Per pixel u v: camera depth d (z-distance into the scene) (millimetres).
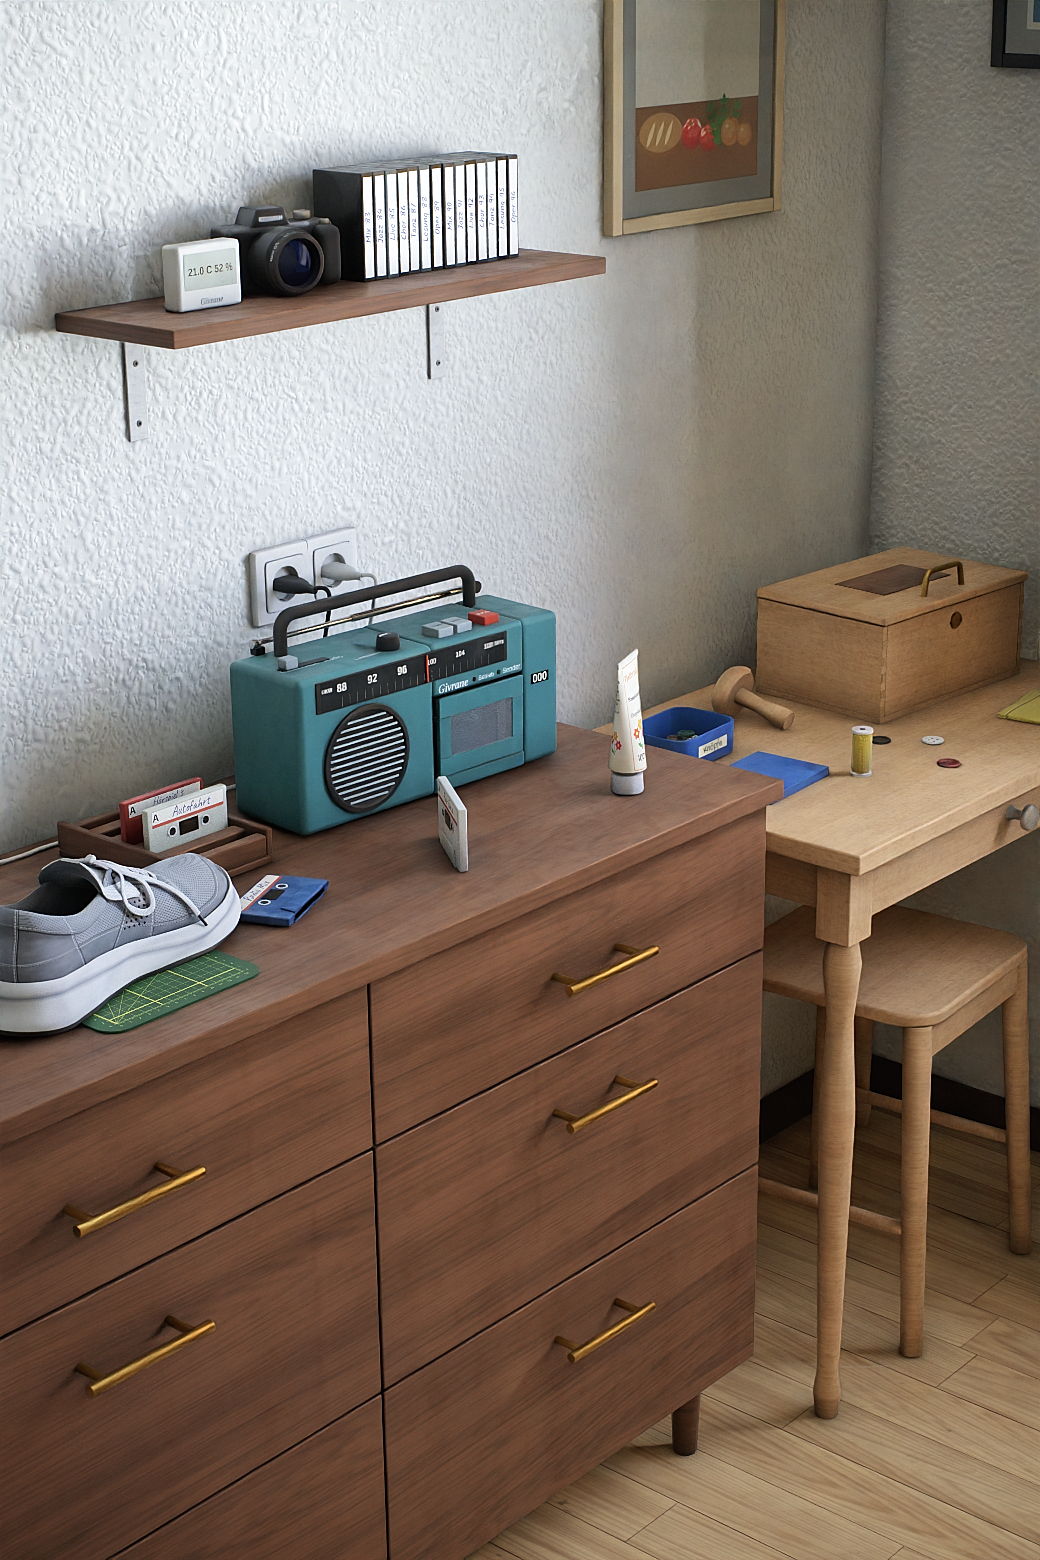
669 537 3201
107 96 2382
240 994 2142
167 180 2459
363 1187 2287
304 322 2406
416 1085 2314
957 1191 3514
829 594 3165
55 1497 2071
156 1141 2072
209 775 2675
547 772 2678
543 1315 2546
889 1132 3684
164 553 2560
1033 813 2977
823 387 3391
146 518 2532
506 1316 2502
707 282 3148
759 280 3230
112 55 2376
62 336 2403
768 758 2959
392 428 2774
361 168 2566
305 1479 2313
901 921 3267
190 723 2638
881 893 2811
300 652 2527
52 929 2049
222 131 2499
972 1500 2836
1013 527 3395
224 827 2445
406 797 2571
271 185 2563
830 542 3484
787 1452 2928
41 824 2513
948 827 2817
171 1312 2129
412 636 2579
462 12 2718
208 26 2457
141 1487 2147
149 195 2446
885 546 3540
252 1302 2205
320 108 2592
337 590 2746
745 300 3216
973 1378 3070
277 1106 2176
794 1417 2995
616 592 3142
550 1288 2552
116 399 2470
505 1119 2427
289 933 2268
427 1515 2469
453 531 2887
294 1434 2287
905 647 3112
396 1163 2316
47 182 2351
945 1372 3083
